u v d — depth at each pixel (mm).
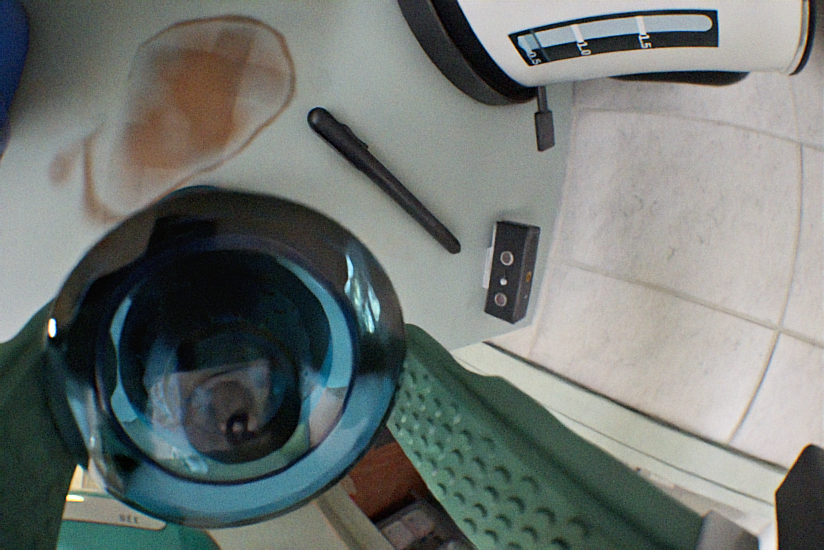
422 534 1732
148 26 62
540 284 344
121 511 163
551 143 200
